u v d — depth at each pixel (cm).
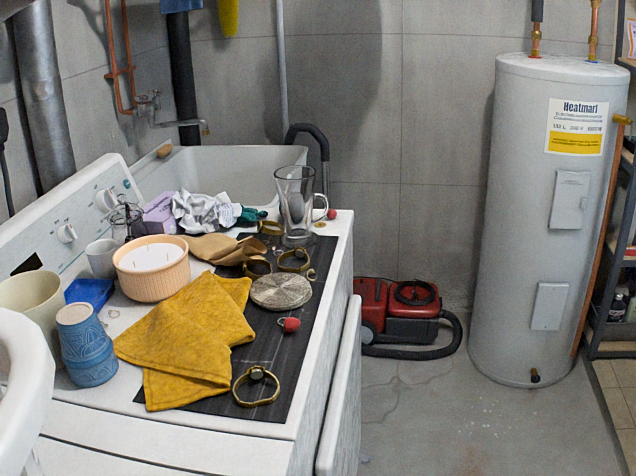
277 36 194.1
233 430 60.9
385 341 219.1
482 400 183.3
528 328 175.0
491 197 173.6
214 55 201.0
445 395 187.4
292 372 70.1
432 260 226.1
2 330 40.1
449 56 187.3
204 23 195.7
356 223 224.1
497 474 151.6
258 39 195.6
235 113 210.7
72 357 65.1
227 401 65.1
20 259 84.3
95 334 66.3
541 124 146.0
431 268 227.9
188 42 192.2
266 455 57.2
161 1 132.3
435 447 164.8
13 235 84.1
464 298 232.1
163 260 88.8
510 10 175.6
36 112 110.3
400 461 160.4
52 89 110.4
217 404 64.6
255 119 210.5
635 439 155.4
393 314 208.5
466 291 230.3
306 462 70.0
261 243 96.6
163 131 194.4
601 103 137.9
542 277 165.1
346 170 214.2
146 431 60.3
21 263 84.3
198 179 198.2
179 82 196.5
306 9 187.8
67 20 127.1
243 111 209.8
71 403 64.8
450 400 184.8
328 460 76.0
